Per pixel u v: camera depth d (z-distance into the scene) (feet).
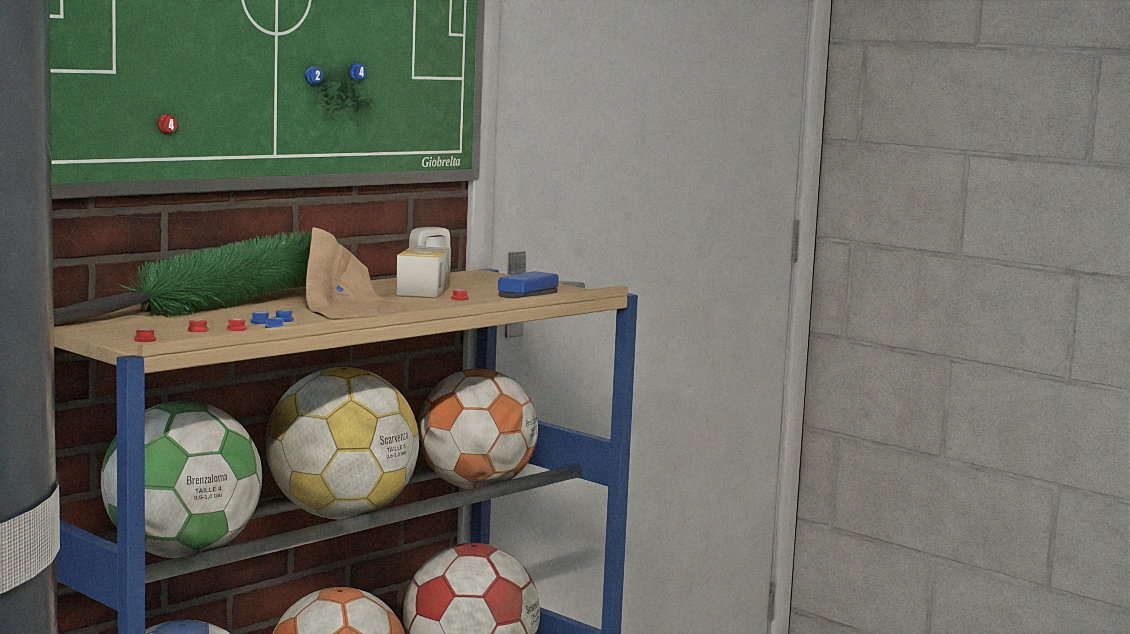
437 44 8.412
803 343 11.352
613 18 9.487
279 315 7.002
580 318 9.659
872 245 11.046
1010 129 10.261
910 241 10.838
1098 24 9.798
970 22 10.383
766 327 11.084
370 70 8.109
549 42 9.123
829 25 11.021
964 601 10.812
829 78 11.158
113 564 6.282
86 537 6.442
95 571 6.383
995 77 10.299
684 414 10.547
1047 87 10.062
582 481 9.891
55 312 6.637
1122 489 9.971
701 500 10.823
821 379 11.440
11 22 3.500
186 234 7.531
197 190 7.463
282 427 7.350
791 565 11.654
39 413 3.750
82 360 7.226
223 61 7.463
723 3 10.222
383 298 7.745
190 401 6.948
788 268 11.174
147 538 6.725
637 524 10.353
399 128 8.305
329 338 6.774
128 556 6.195
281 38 7.683
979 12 10.333
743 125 10.561
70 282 7.126
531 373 9.413
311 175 7.935
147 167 7.250
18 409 3.645
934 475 10.880
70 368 7.188
